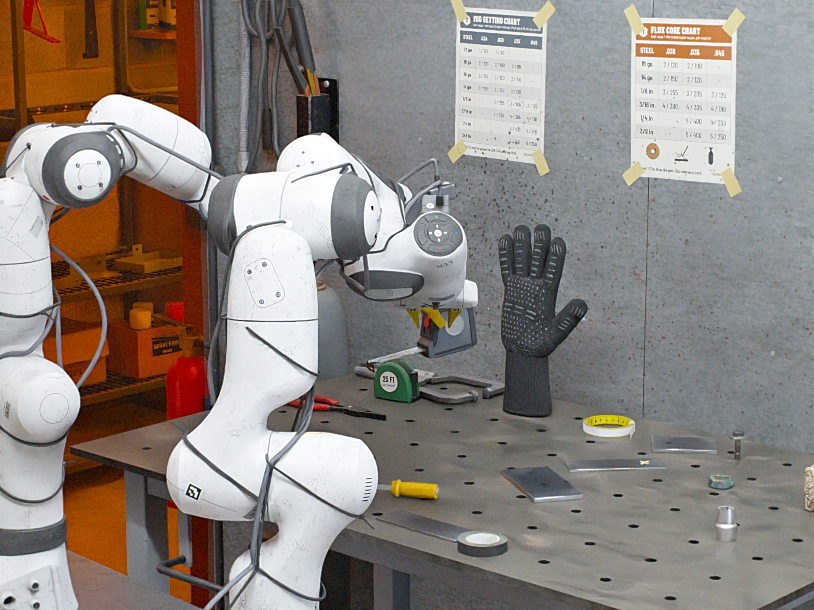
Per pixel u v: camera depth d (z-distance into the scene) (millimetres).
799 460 3098
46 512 2827
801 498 2906
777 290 3348
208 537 4481
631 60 3477
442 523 2784
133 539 3208
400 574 3674
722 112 3366
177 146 2830
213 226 2443
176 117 2857
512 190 3708
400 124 3875
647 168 3490
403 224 2823
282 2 3997
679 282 3482
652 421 3324
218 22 4184
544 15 3592
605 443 3194
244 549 4394
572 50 3562
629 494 2926
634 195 3519
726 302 3422
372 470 2379
